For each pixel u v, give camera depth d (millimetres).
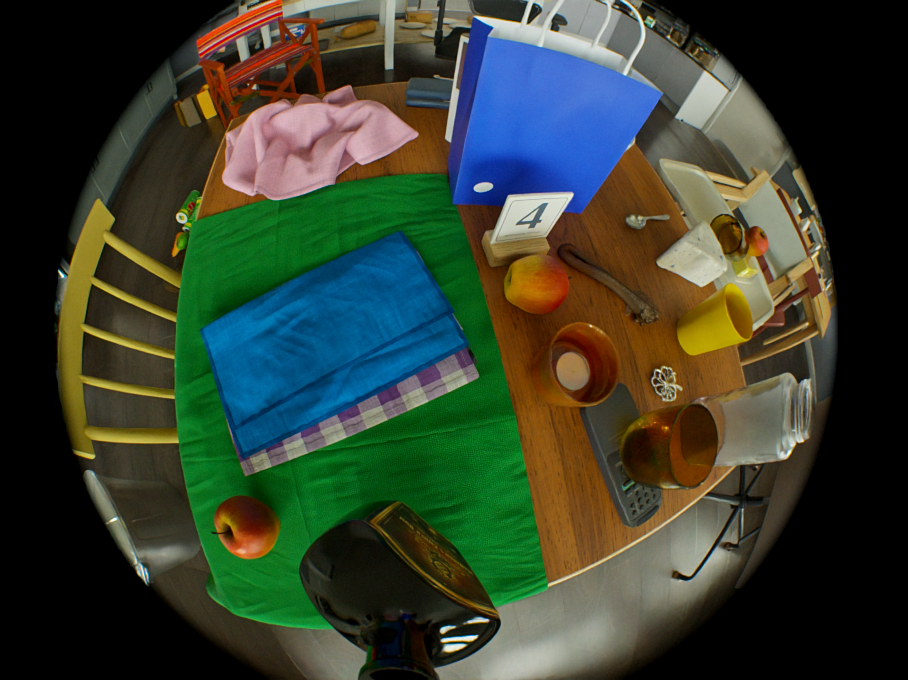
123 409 821
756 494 984
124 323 936
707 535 911
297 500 247
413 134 388
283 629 660
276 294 300
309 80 1565
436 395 291
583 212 390
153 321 968
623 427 281
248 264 314
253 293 304
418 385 292
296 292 303
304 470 257
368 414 279
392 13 1190
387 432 277
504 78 199
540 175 318
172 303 1005
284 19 862
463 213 364
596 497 276
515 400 301
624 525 267
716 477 291
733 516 758
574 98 212
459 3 2661
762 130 1224
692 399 322
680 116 2061
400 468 269
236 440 251
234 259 314
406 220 351
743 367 1221
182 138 1339
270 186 340
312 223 338
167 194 1177
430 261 337
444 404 291
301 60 1009
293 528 237
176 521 640
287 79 1054
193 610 555
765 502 605
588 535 262
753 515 937
